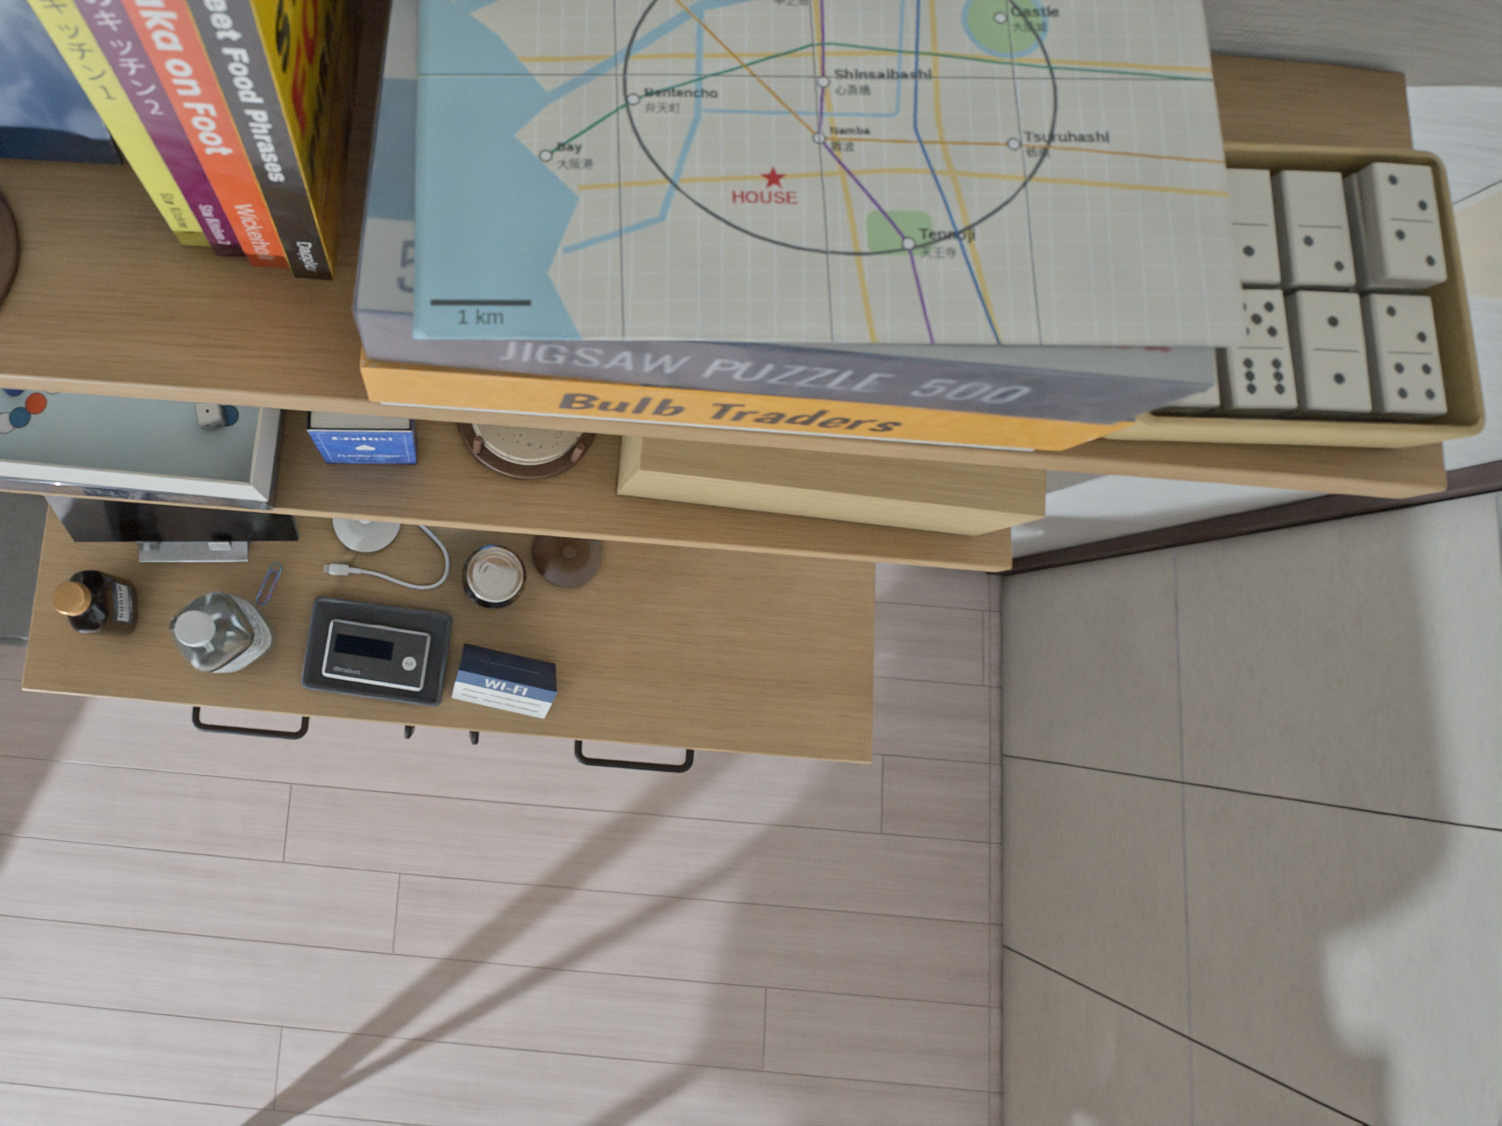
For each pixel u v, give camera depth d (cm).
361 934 169.8
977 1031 165.4
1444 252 34.6
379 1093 165.6
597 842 171.6
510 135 28.2
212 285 38.0
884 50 28.4
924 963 167.3
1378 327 34.2
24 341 37.8
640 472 58.3
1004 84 28.2
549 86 28.4
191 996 168.6
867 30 28.5
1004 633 174.0
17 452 61.3
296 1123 165.0
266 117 26.7
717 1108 164.2
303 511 66.1
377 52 39.5
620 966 168.2
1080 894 147.3
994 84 28.2
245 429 61.2
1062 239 27.3
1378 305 34.3
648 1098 164.6
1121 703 141.9
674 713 96.7
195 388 37.4
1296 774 111.4
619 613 98.4
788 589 98.4
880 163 27.8
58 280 38.2
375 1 39.9
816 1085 164.5
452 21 28.8
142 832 173.2
